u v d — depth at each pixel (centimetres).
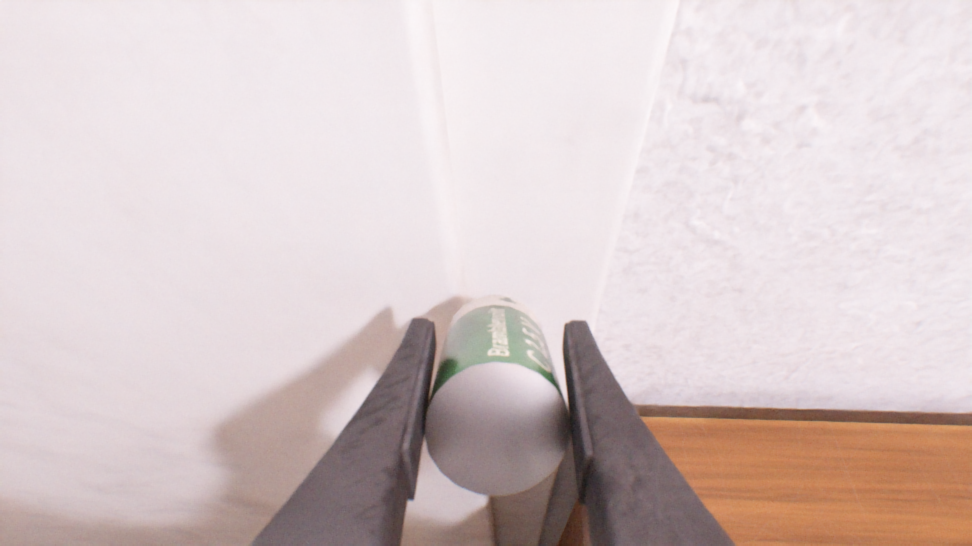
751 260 18.6
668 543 6.8
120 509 44.6
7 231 14.5
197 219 13.8
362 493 7.5
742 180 15.6
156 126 11.4
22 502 43.3
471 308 13.1
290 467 32.7
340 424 26.2
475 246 16.3
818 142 14.4
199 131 11.5
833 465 24.5
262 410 25.0
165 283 16.4
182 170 12.4
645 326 22.5
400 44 9.6
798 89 13.1
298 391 23.0
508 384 9.2
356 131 11.3
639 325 22.5
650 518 7.1
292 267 15.4
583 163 13.4
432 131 11.3
